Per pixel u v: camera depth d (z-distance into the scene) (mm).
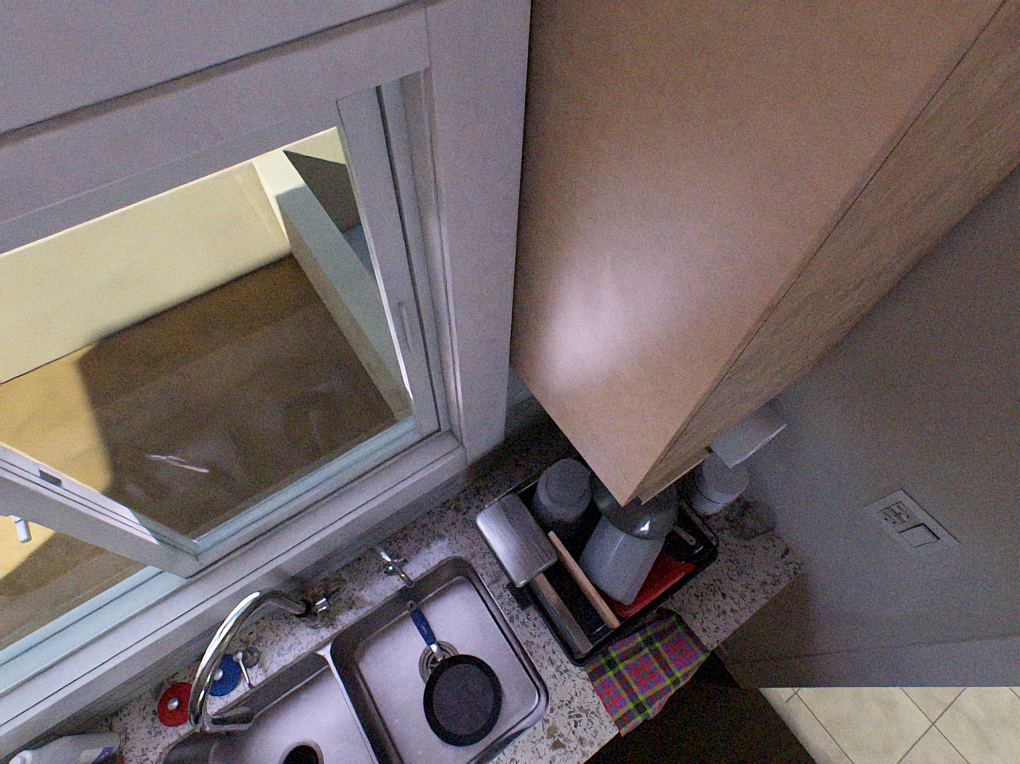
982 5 231
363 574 1299
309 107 421
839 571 1220
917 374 840
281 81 395
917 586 1047
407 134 566
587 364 719
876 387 912
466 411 1028
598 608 1115
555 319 736
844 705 1943
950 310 754
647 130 428
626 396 670
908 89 268
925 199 454
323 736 1342
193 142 391
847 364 939
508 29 471
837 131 305
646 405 638
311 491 1076
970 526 889
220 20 360
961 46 248
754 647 1758
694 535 1311
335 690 1392
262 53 384
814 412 1057
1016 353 711
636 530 1094
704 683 1976
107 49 337
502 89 516
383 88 512
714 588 1286
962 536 910
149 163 385
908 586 1066
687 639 1227
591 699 1170
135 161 378
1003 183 637
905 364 849
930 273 753
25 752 938
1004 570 875
